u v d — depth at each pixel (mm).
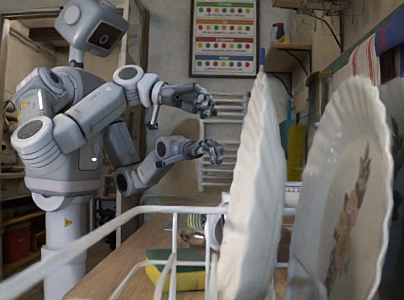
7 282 127
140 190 1132
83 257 1010
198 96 725
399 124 269
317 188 340
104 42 1011
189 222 905
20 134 683
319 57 1866
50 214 988
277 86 2636
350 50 1379
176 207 375
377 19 1141
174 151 955
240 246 330
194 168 2630
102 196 5057
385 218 172
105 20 962
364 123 256
